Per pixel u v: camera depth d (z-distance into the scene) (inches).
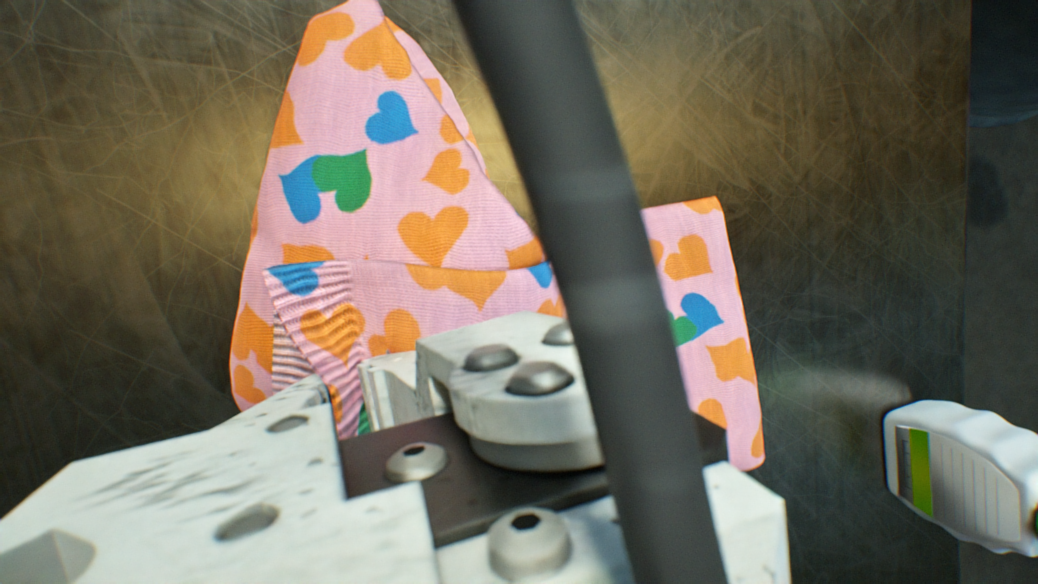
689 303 7.13
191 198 5.75
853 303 8.19
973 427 7.49
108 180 5.54
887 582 9.18
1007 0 19.10
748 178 7.44
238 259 5.95
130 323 5.77
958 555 9.55
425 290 4.73
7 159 5.30
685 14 6.88
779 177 7.56
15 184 5.35
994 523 7.26
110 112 5.47
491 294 4.82
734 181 7.39
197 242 5.82
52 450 5.74
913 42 7.83
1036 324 57.29
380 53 5.12
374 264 4.67
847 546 8.84
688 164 7.18
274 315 5.04
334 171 5.19
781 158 7.53
